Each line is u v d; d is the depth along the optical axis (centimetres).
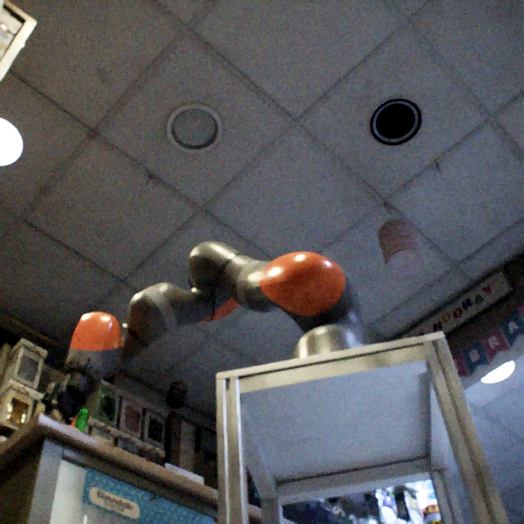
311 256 147.0
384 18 236.5
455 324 328.1
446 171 284.7
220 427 107.0
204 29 236.4
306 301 145.1
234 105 258.0
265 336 350.8
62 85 248.0
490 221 305.1
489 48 246.0
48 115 256.0
